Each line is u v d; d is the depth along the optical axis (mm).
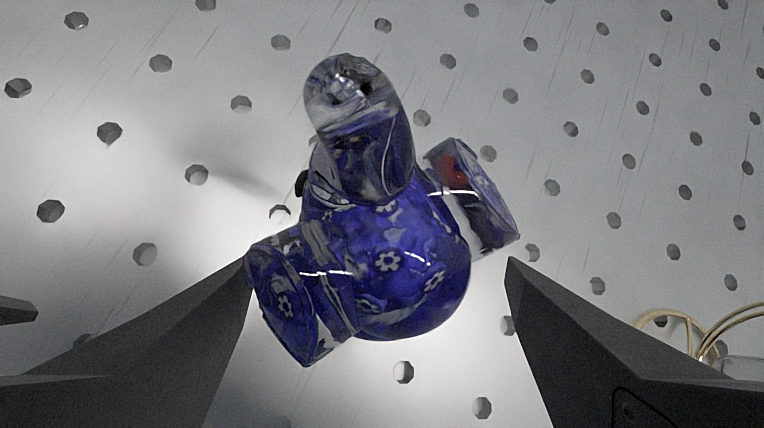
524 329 112
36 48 225
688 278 289
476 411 246
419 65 279
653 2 347
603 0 334
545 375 102
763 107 348
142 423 78
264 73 252
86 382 64
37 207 208
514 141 283
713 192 313
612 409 78
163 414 84
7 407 52
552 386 99
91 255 208
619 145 303
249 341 215
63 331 198
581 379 87
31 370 71
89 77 228
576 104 303
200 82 242
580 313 91
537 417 241
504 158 278
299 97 254
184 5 251
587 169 291
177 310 91
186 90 239
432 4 294
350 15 276
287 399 213
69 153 217
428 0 294
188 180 236
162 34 244
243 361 213
